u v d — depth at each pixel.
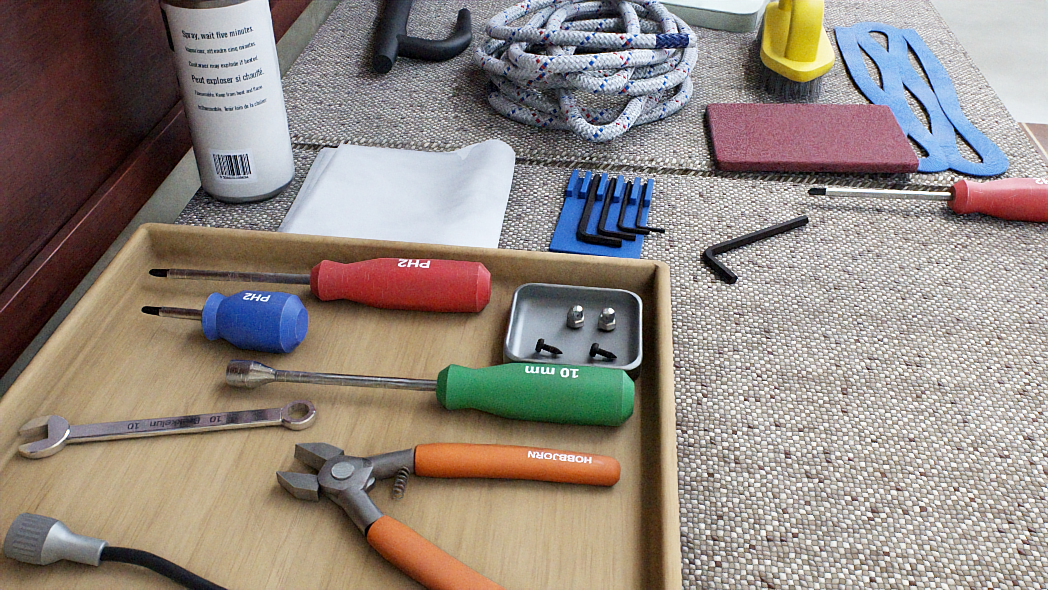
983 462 0.457
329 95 0.778
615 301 0.530
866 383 0.502
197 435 0.452
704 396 0.492
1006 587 0.399
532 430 0.459
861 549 0.414
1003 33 2.189
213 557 0.396
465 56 0.848
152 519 0.411
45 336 0.556
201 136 0.606
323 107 0.760
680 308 0.552
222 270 0.562
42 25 0.506
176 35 0.565
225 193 0.629
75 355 0.492
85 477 0.430
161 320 0.523
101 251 0.567
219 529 0.407
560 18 0.805
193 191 0.744
